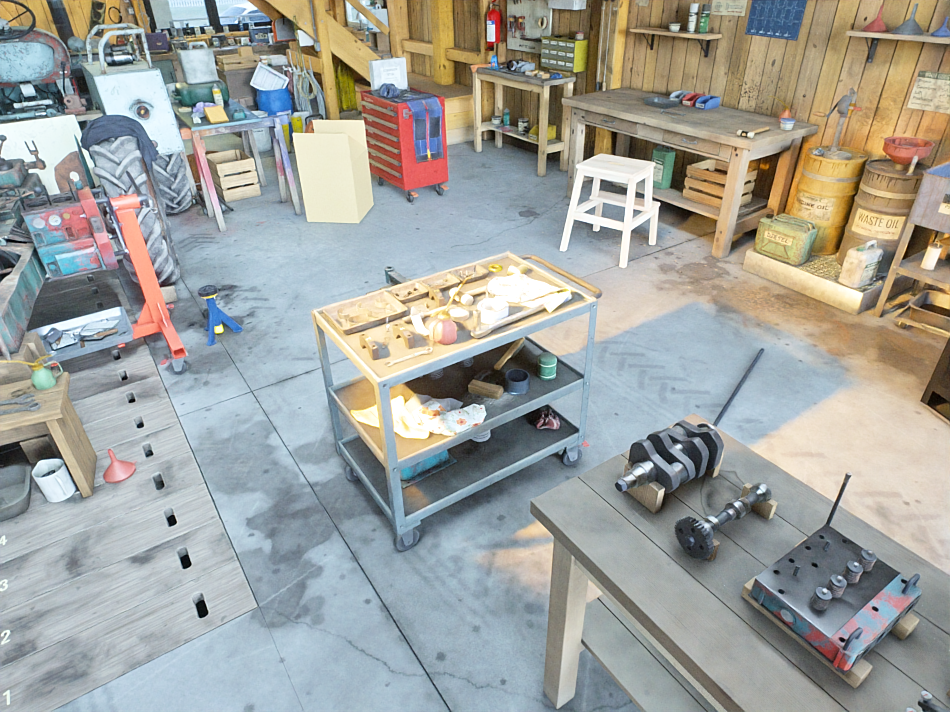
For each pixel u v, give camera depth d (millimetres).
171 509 2622
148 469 2813
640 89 5542
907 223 3513
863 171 3976
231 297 4214
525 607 2182
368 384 2521
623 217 5306
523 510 2559
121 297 4250
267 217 5487
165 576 2324
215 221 5431
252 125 5156
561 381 2510
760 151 4274
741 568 1348
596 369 3403
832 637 1113
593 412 3089
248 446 2929
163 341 3748
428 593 2237
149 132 4796
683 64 5099
